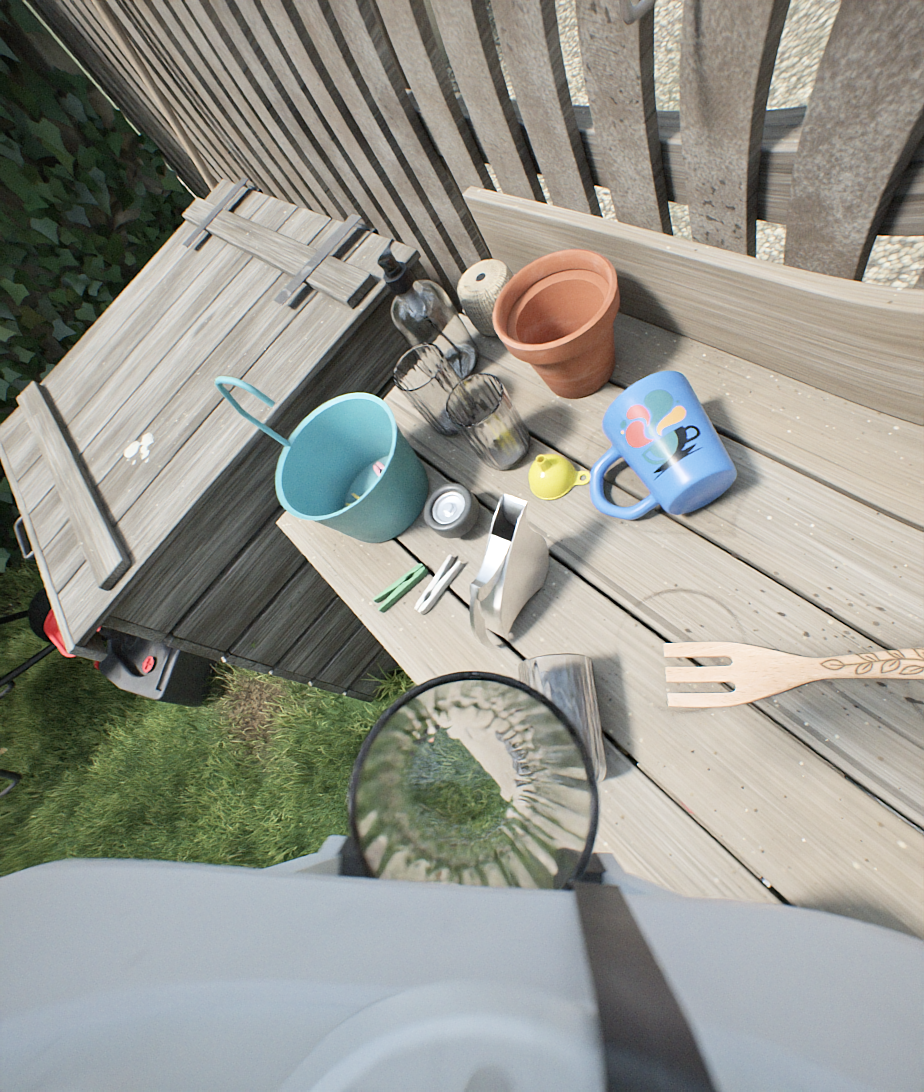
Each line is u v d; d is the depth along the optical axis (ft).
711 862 1.382
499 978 0.283
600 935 0.276
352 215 3.164
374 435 2.320
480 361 2.428
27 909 0.338
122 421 3.539
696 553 1.707
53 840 6.142
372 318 3.012
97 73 6.904
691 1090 0.181
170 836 5.435
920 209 1.610
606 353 1.954
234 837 5.137
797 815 1.343
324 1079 0.192
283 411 2.904
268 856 4.764
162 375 3.544
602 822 1.528
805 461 1.671
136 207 7.672
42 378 7.514
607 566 1.812
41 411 4.014
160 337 3.775
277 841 4.953
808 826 1.326
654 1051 0.187
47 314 7.413
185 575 3.118
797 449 1.695
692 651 1.565
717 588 1.640
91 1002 0.273
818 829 1.317
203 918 0.321
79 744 6.603
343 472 2.404
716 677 1.519
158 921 0.317
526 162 2.471
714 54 1.573
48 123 6.939
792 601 1.539
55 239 6.941
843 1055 0.278
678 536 1.752
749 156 1.698
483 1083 0.237
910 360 1.419
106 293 7.720
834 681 1.421
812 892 1.282
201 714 5.880
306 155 4.067
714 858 1.383
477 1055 0.189
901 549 1.471
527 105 2.145
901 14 1.367
